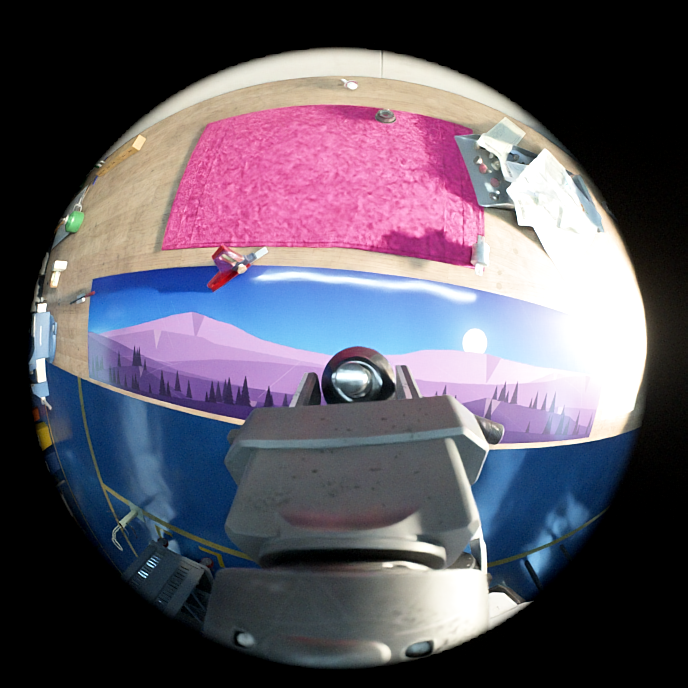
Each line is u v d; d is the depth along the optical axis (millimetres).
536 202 313
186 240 393
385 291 384
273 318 401
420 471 80
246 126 356
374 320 390
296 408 117
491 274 367
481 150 329
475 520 60
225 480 1453
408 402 111
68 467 1764
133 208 395
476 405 394
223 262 339
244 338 408
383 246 373
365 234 373
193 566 1369
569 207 302
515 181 310
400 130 340
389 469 83
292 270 390
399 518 64
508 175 312
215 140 363
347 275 385
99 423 1527
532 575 1156
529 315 368
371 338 394
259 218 380
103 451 1567
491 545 1394
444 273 374
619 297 332
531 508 1338
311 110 344
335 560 56
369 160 355
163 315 415
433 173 349
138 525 1657
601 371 361
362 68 294
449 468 79
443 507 66
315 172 364
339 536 57
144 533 1666
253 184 373
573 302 355
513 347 378
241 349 411
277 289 395
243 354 411
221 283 395
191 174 376
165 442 1462
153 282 410
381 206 365
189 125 360
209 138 362
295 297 395
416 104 328
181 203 384
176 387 429
